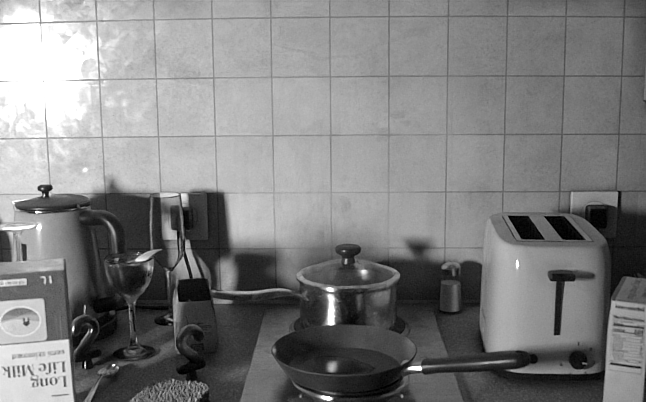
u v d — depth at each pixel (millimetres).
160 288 1535
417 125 1469
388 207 1498
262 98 1466
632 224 1494
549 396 1114
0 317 965
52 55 1460
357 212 1500
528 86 1452
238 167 1490
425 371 1101
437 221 1500
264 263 1522
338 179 1490
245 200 1501
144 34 1450
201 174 1494
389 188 1491
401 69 1452
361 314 1292
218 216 1507
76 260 1314
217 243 1517
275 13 1438
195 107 1472
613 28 1430
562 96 1454
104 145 1488
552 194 1487
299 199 1498
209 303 1279
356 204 1498
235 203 1502
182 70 1460
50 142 1489
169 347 1312
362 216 1502
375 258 1516
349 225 1505
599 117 1459
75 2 1442
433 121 1467
